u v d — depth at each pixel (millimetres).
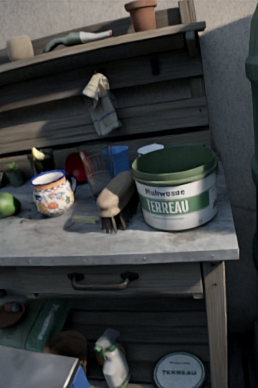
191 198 621
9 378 430
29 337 1142
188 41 759
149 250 619
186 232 652
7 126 1181
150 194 640
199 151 725
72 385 430
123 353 1065
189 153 746
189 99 932
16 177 1099
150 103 966
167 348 1087
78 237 717
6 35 1032
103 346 878
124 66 927
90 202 878
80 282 725
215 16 891
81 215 815
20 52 893
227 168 1086
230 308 1346
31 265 692
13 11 992
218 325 702
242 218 1154
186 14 847
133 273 679
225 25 896
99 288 666
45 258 672
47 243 717
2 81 1108
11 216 893
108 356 916
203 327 1159
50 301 1325
